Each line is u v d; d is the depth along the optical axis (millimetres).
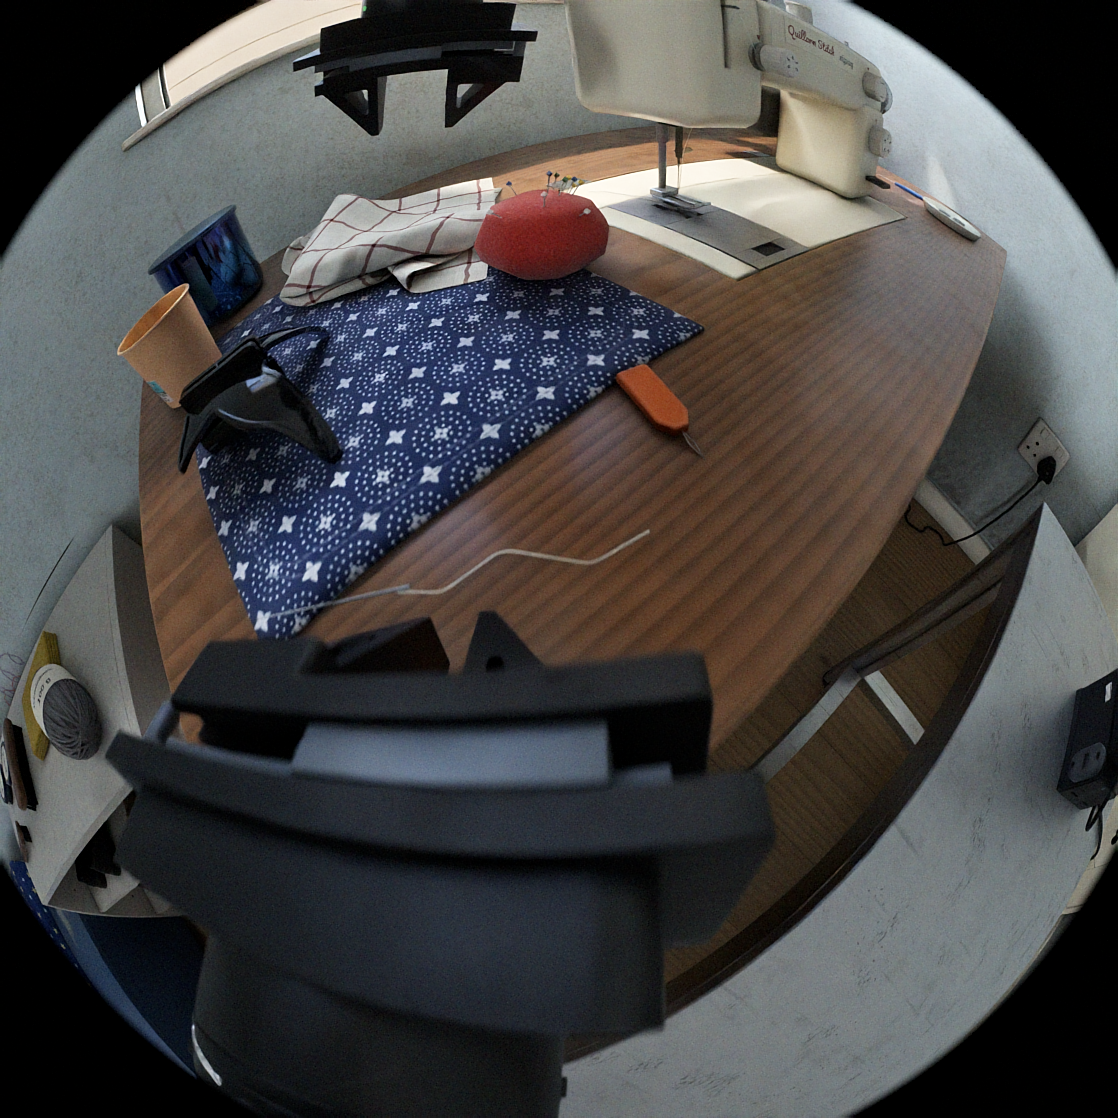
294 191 309
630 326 187
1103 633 188
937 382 168
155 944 408
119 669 291
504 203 184
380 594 138
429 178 345
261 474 171
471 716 51
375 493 158
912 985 118
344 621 141
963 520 855
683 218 247
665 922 53
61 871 169
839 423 159
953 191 361
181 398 146
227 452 181
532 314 197
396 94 275
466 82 114
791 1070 106
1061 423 447
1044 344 395
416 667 102
